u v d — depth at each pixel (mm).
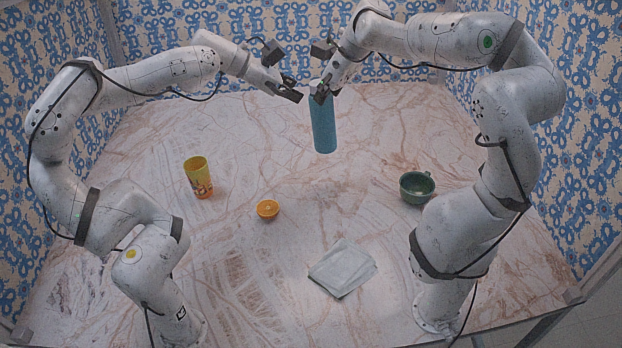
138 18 1413
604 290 1625
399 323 774
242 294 857
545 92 402
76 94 523
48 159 541
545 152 945
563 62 804
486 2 1163
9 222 791
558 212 890
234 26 1488
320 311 813
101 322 781
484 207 484
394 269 894
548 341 1462
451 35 454
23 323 756
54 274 891
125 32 1446
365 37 665
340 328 776
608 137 669
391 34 670
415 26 532
